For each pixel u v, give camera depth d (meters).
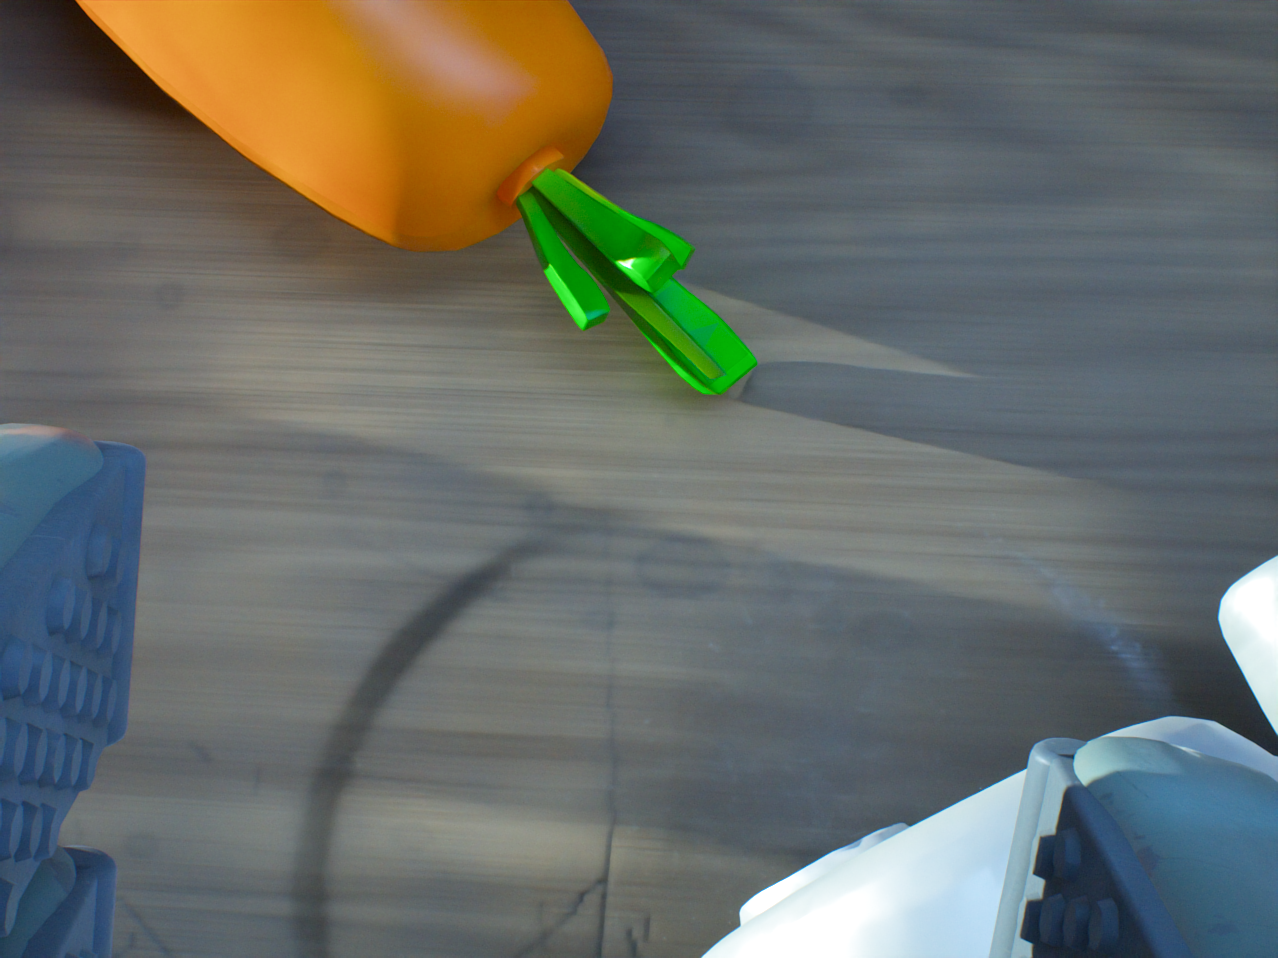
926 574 0.284
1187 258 0.290
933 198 0.295
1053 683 0.279
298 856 0.284
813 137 0.299
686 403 0.292
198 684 0.291
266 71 0.270
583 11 0.306
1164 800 0.129
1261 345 0.286
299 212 0.304
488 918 0.280
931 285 0.292
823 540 0.286
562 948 0.278
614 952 0.278
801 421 0.290
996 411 0.288
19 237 0.308
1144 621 0.280
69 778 0.121
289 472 0.296
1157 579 0.281
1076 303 0.290
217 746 0.289
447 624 0.289
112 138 0.310
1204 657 0.278
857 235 0.295
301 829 0.285
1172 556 0.281
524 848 0.282
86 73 0.312
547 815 0.282
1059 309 0.290
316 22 0.267
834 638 0.283
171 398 0.300
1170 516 0.282
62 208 0.308
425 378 0.297
